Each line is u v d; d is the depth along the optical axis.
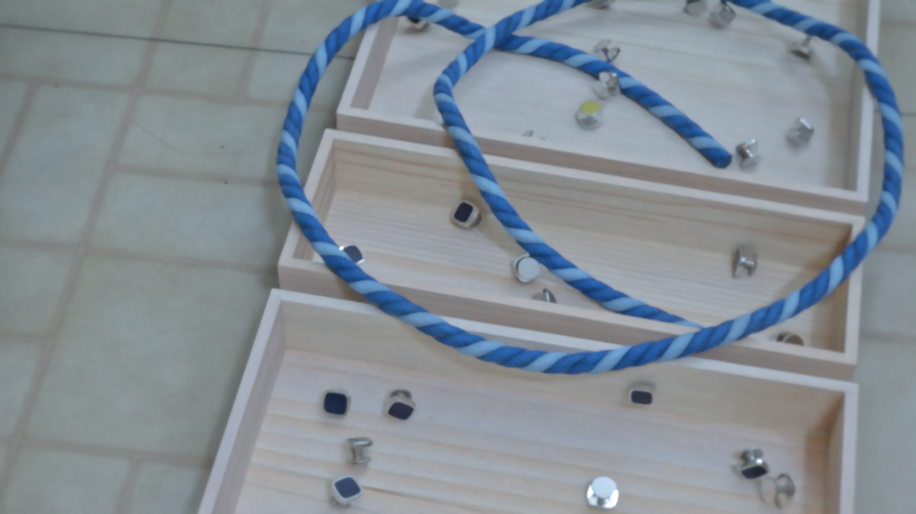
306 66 0.739
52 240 0.722
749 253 0.714
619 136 0.762
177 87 0.784
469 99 0.776
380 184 0.729
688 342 0.634
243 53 0.800
